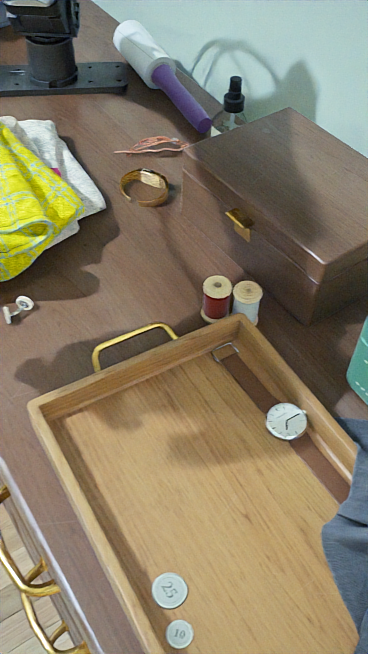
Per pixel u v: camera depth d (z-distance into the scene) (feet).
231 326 1.935
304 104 2.600
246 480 1.668
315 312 1.994
